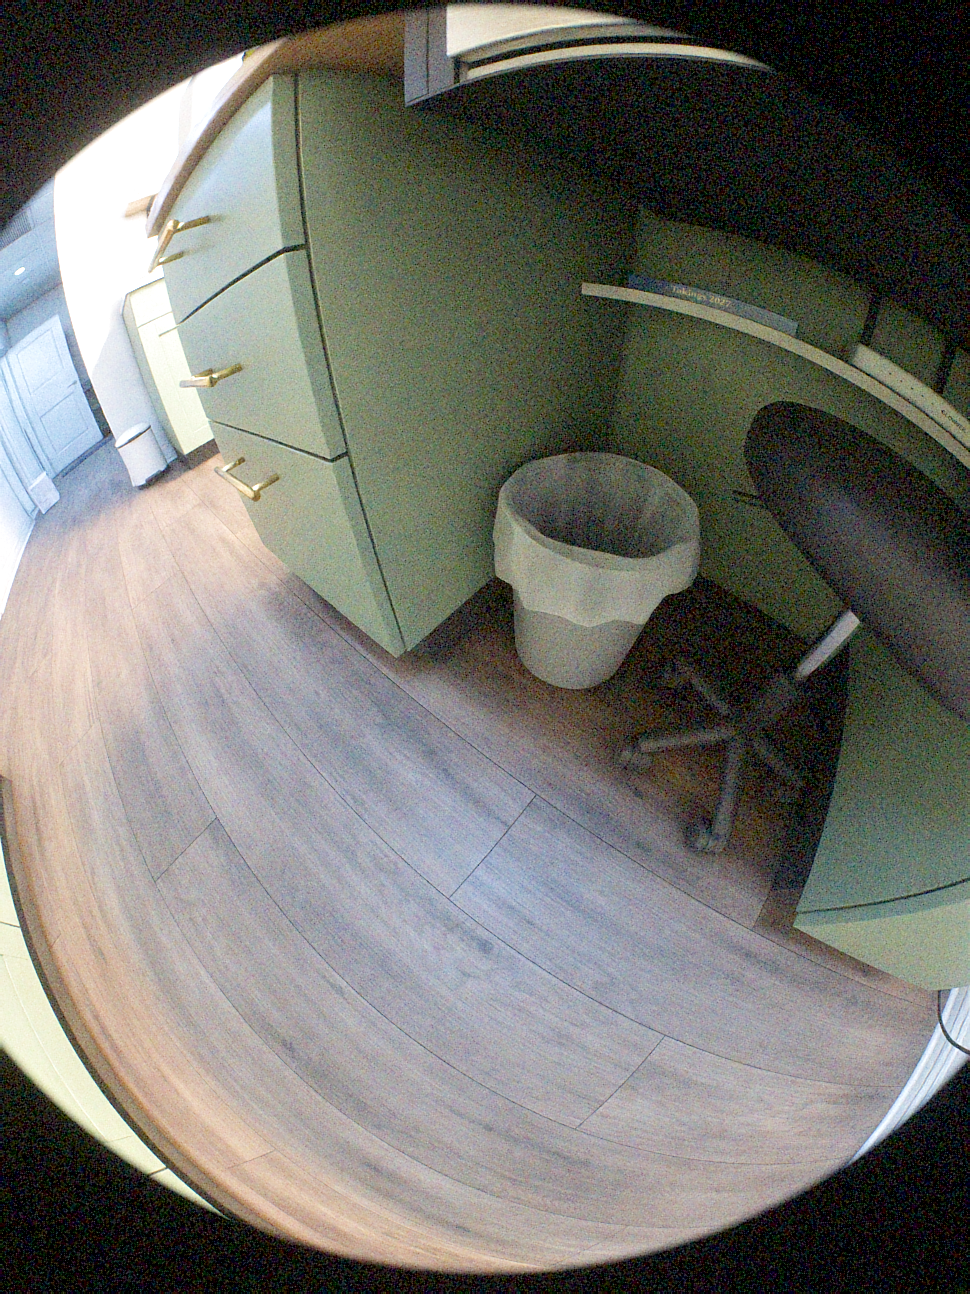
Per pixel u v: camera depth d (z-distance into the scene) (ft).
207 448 4.009
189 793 1.484
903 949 0.420
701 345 1.390
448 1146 0.520
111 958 0.790
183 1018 0.730
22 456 4.246
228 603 2.299
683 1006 0.920
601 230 0.954
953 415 0.446
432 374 0.945
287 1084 0.647
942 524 0.363
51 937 0.661
